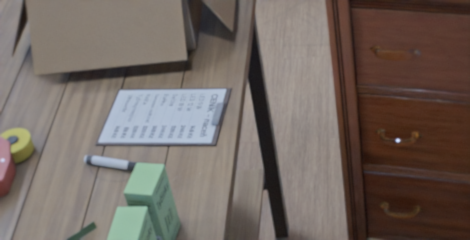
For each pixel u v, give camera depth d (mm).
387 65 1683
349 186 1919
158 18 1676
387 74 1698
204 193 1447
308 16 3423
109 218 1435
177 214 1382
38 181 1531
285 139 2894
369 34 1649
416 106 1727
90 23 1693
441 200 1872
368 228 2000
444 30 1590
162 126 1590
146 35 1683
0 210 1488
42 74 1783
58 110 1680
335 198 2656
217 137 1545
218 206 1419
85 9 1690
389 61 1676
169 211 1346
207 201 1431
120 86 1708
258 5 3536
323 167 2767
